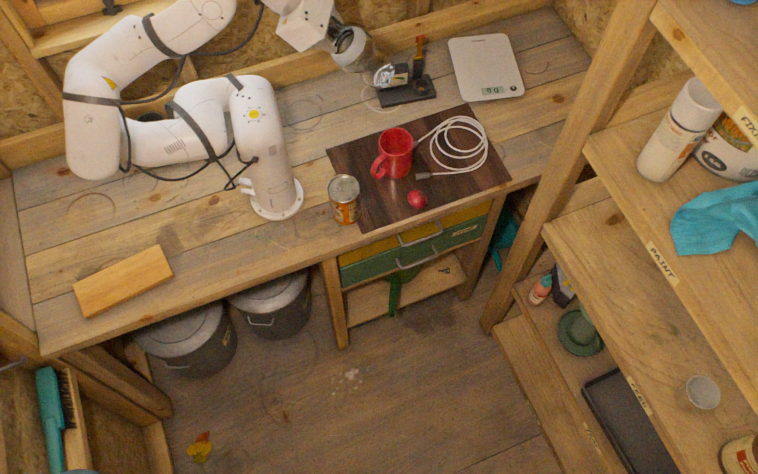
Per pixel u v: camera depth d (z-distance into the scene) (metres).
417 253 1.700
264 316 1.939
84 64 1.001
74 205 1.448
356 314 2.011
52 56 1.372
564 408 1.971
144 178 1.485
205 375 2.094
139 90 1.551
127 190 1.469
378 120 1.575
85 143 1.020
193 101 1.185
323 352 2.167
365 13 1.634
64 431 1.349
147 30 0.953
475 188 1.484
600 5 1.569
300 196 1.456
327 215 1.446
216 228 1.426
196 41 0.966
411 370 2.142
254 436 2.034
